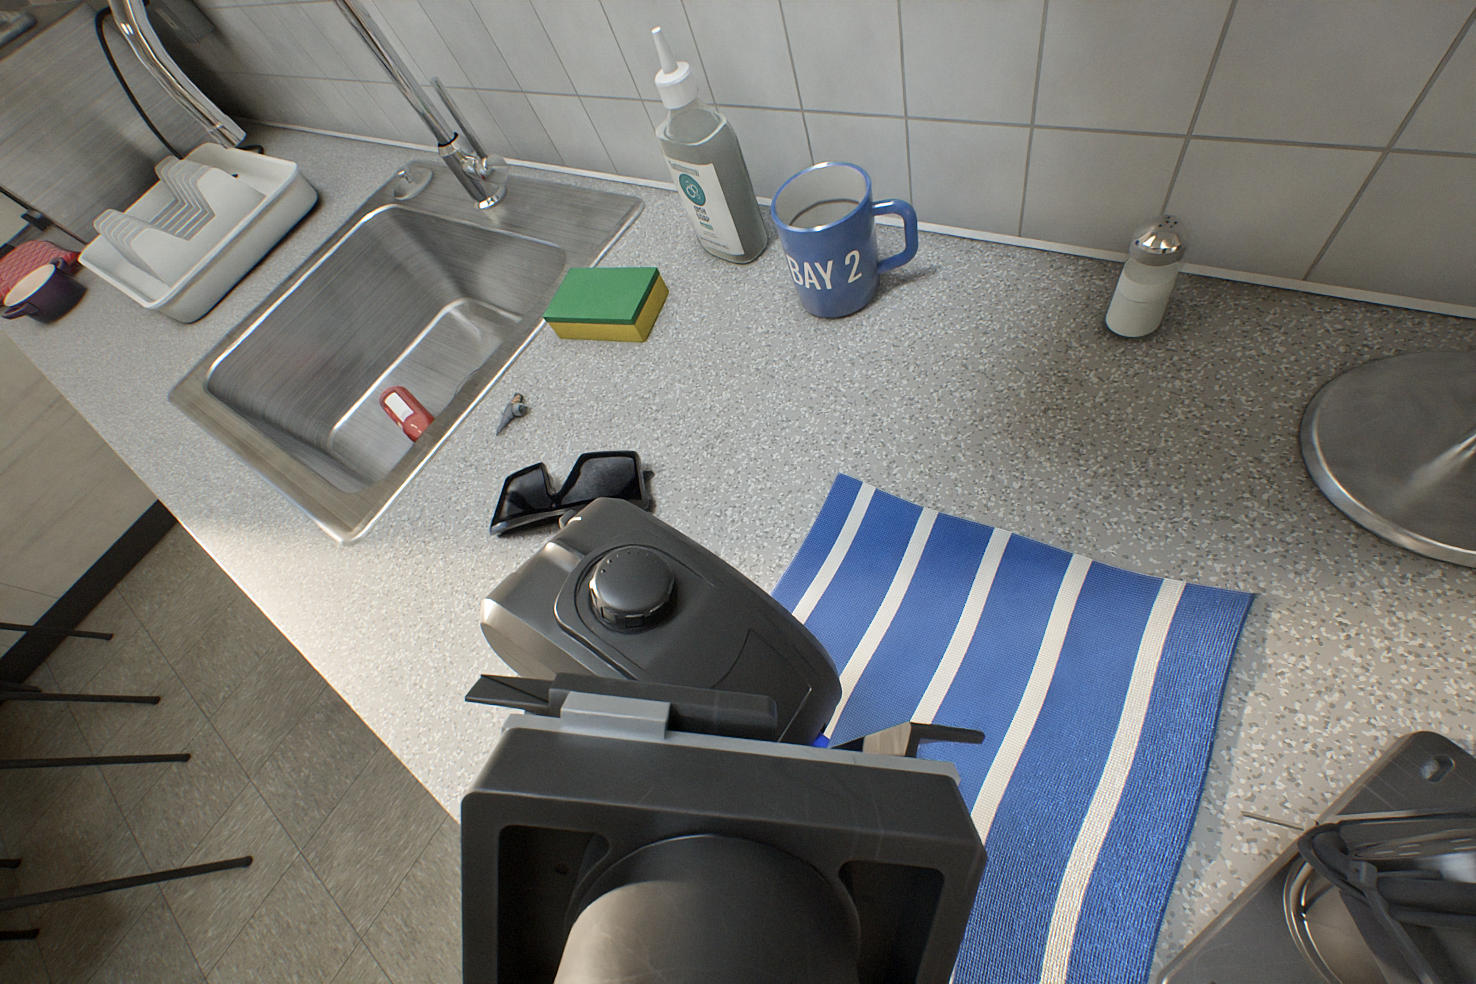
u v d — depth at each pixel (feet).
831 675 0.780
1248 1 1.044
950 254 1.748
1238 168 1.257
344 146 3.489
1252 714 1.043
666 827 0.362
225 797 5.227
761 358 1.767
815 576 1.391
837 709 1.239
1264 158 1.219
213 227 3.233
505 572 1.662
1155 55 1.176
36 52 3.187
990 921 1.010
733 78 1.748
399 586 1.750
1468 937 0.553
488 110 2.545
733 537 1.507
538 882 0.431
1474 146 1.042
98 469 6.603
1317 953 0.851
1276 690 1.049
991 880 1.035
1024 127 1.422
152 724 5.879
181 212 3.432
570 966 0.321
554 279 2.597
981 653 1.211
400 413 2.799
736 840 0.360
